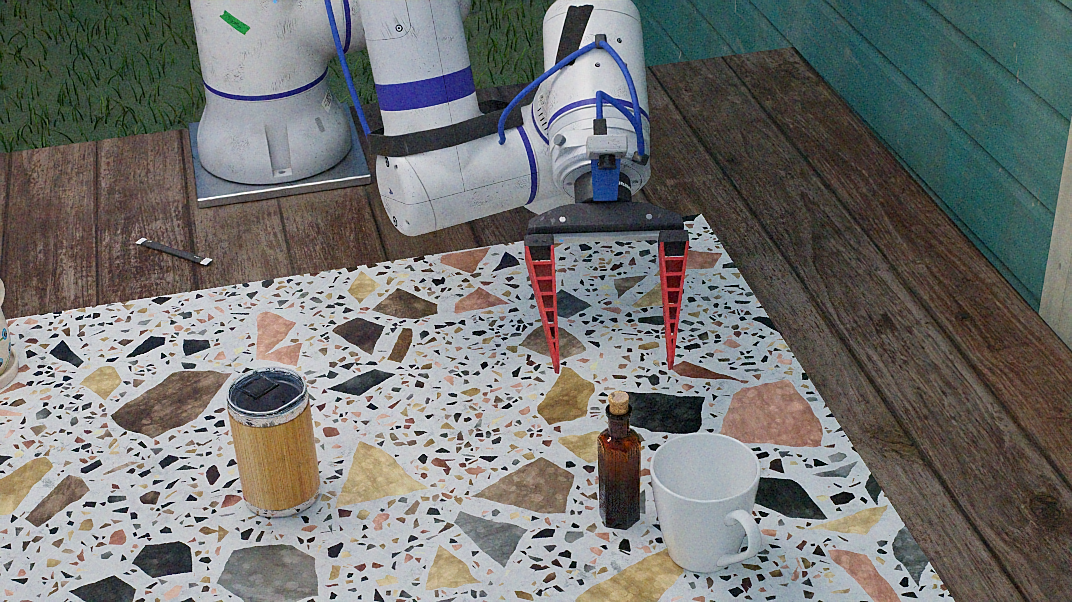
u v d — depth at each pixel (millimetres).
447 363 1699
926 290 1787
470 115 1595
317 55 1989
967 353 1685
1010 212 1951
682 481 1444
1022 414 1595
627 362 1690
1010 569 1411
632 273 1835
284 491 1482
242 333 1760
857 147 2072
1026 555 1426
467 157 1595
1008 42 1888
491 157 1607
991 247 2013
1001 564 1417
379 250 1899
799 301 1778
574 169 1511
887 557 1428
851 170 2022
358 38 1996
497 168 1609
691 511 1360
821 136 2101
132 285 1853
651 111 2178
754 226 1916
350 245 1911
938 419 1593
